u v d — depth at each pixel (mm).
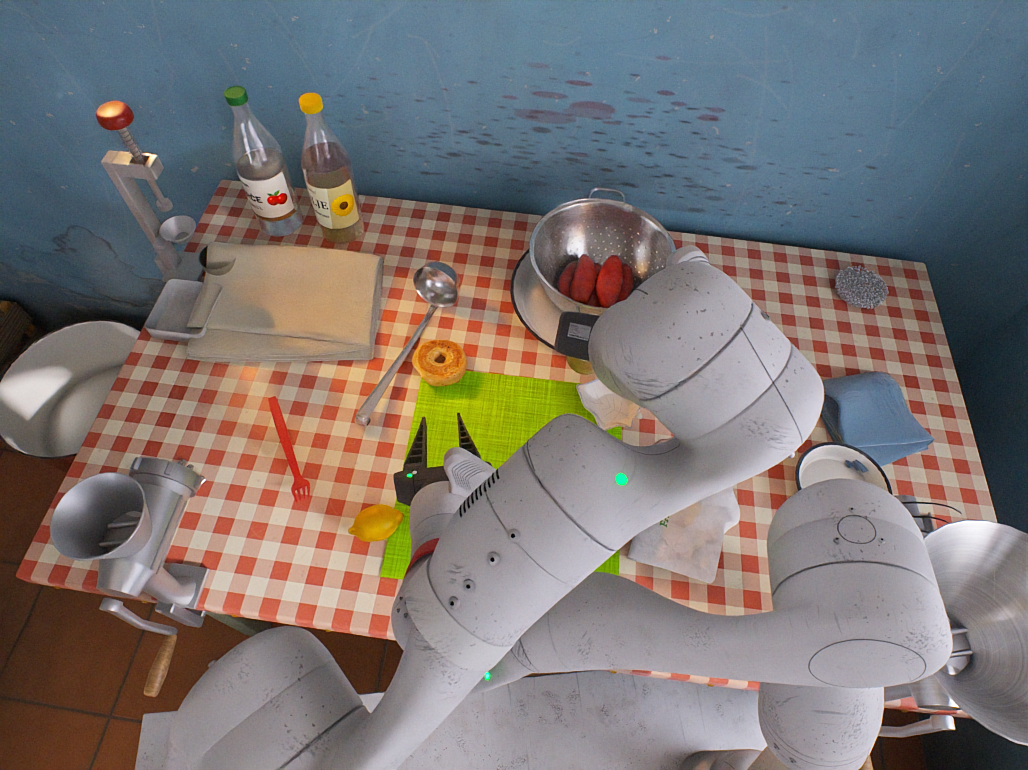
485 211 1235
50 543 873
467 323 1094
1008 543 621
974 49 899
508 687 955
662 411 292
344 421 988
